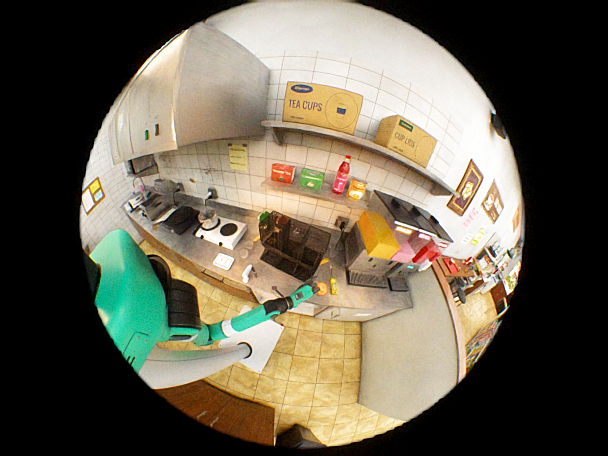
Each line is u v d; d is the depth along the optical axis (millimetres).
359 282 769
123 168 617
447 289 440
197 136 262
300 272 811
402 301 689
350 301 689
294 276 779
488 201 430
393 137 414
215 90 226
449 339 219
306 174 673
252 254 850
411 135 378
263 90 465
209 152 790
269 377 665
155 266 116
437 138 445
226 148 763
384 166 686
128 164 480
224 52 135
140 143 186
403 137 398
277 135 593
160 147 204
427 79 219
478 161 336
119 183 609
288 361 839
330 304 664
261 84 422
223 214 1123
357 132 598
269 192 963
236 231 890
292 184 724
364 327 1129
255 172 868
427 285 598
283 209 1050
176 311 118
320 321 1236
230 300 1226
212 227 860
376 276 820
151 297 63
